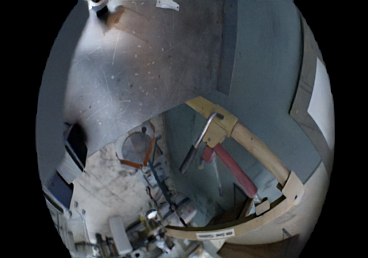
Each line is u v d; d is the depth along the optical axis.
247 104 0.335
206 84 0.345
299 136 0.136
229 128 0.320
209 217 1.245
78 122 0.094
